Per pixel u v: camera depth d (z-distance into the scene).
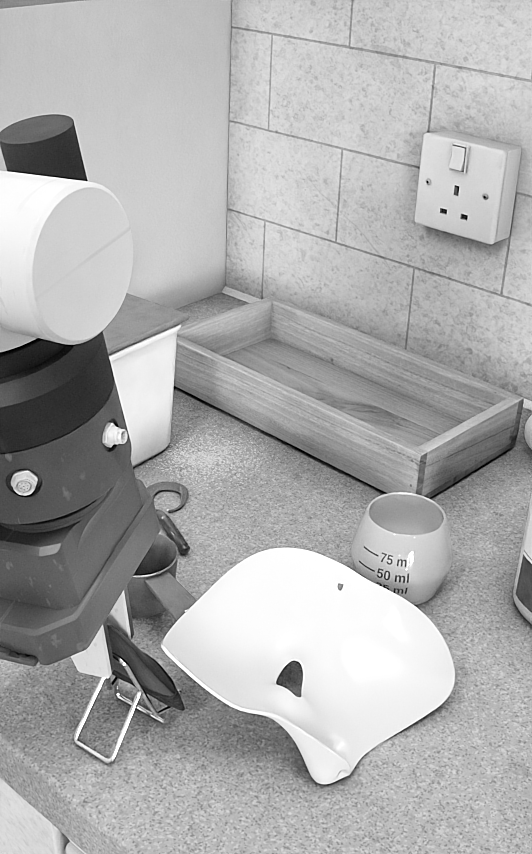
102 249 0.423
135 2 0.994
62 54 0.952
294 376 1.026
